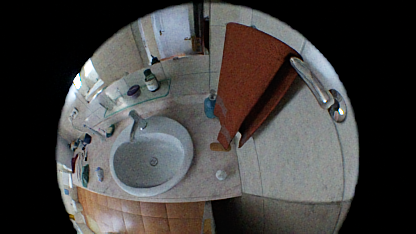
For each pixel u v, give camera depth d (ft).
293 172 0.485
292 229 0.400
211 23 0.479
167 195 1.504
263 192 0.870
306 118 0.339
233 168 1.609
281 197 0.593
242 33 0.239
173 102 1.783
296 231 0.355
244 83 0.400
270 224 0.686
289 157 0.521
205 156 1.658
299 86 0.311
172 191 1.522
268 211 0.753
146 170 2.043
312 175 0.330
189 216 3.751
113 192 1.472
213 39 0.745
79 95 0.520
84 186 1.392
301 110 0.360
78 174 1.495
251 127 0.698
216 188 1.536
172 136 1.687
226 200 3.044
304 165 0.393
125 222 3.497
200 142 1.715
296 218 0.397
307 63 0.167
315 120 0.281
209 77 1.405
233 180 1.563
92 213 3.270
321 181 0.263
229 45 0.414
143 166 2.065
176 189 1.530
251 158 1.122
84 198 3.471
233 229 2.168
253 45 0.228
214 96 1.438
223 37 0.708
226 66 0.558
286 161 0.552
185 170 1.533
